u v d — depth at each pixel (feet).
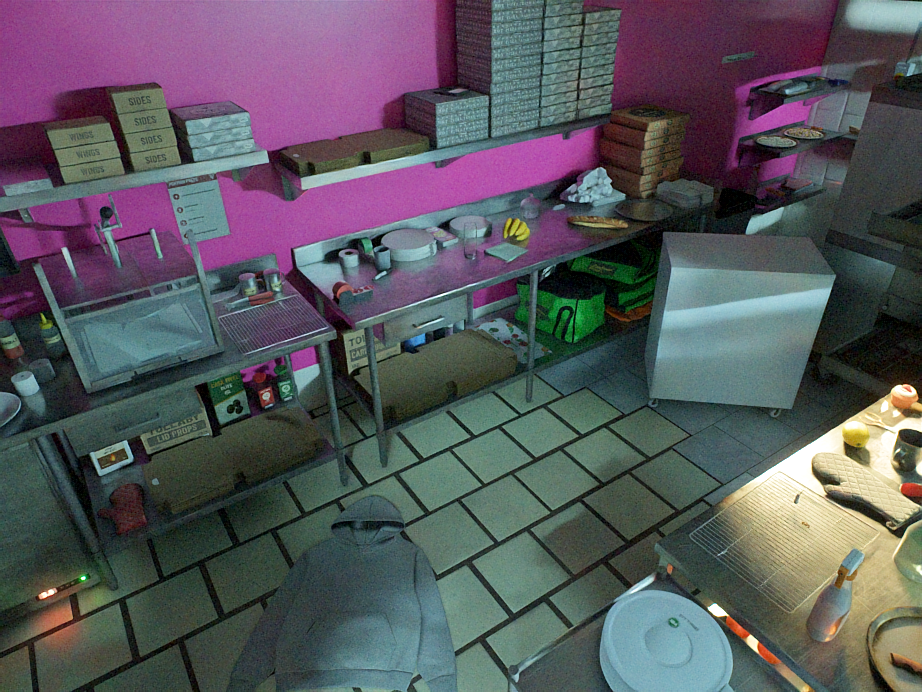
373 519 9.844
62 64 7.899
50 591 8.674
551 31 10.255
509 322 13.325
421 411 10.946
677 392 11.822
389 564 9.252
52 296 7.108
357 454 11.250
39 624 8.645
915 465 6.427
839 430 7.056
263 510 10.217
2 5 7.374
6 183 7.259
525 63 10.263
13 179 7.372
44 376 8.096
